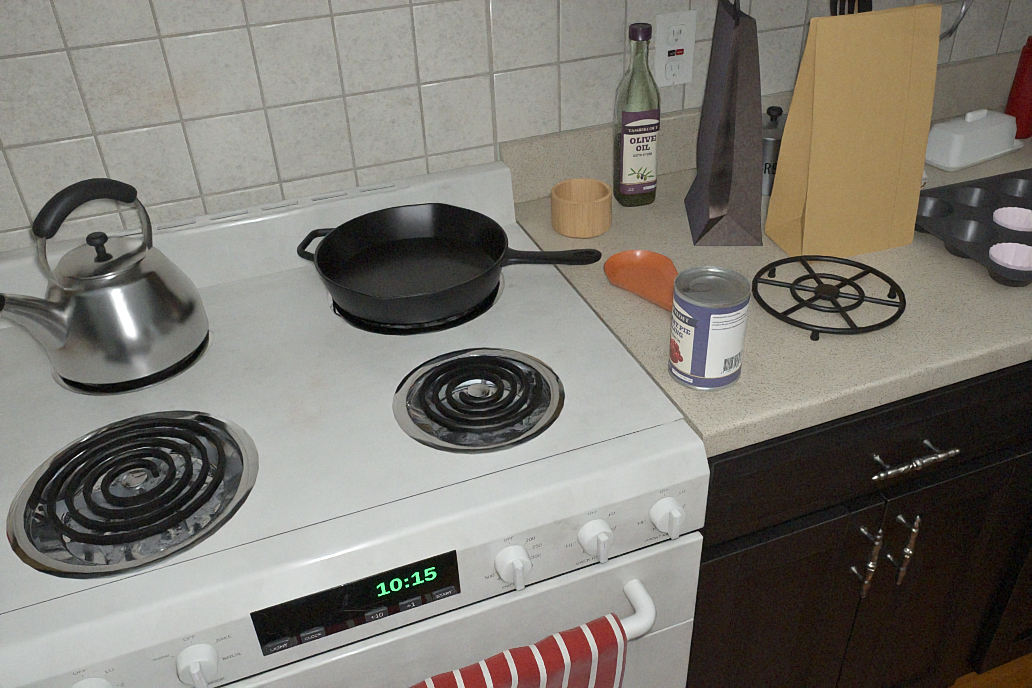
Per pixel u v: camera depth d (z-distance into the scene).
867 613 1.285
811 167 1.147
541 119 1.369
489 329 1.109
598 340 1.079
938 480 1.174
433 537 0.837
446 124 1.317
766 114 1.413
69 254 1.031
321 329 1.125
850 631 1.302
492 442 0.926
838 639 1.295
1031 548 1.366
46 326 0.978
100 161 1.170
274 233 1.234
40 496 0.876
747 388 0.988
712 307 0.924
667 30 1.361
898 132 1.161
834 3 1.297
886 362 1.018
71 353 1.001
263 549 0.816
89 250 1.028
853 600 1.250
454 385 0.999
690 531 1.061
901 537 1.207
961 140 1.428
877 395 0.999
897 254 1.227
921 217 1.249
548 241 1.301
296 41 1.180
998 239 1.186
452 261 1.224
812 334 1.058
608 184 1.455
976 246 1.172
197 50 1.142
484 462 0.902
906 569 1.192
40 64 1.086
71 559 0.846
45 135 1.130
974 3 1.554
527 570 0.867
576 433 0.935
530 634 0.944
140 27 1.104
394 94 1.265
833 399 0.974
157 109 1.161
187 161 1.210
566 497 0.874
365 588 0.822
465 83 1.295
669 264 1.202
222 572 0.795
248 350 1.092
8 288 1.142
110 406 1.007
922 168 1.196
